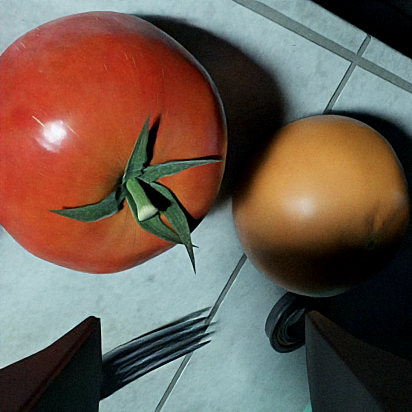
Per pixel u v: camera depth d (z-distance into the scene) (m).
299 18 0.262
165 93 0.180
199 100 0.188
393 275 0.394
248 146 0.280
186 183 0.192
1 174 0.179
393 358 0.141
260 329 0.347
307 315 0.177
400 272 0.396
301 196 0.250
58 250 0.188
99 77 0.174
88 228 0.185
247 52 0.256
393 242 0.269
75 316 0.273
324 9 0.267
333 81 0.289
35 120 0.172
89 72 0.174
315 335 0.166
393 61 0.304
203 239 0.292
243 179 0.265
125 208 0.190
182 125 0.184
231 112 0.266
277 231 0.255
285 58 0.268
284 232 0.254
